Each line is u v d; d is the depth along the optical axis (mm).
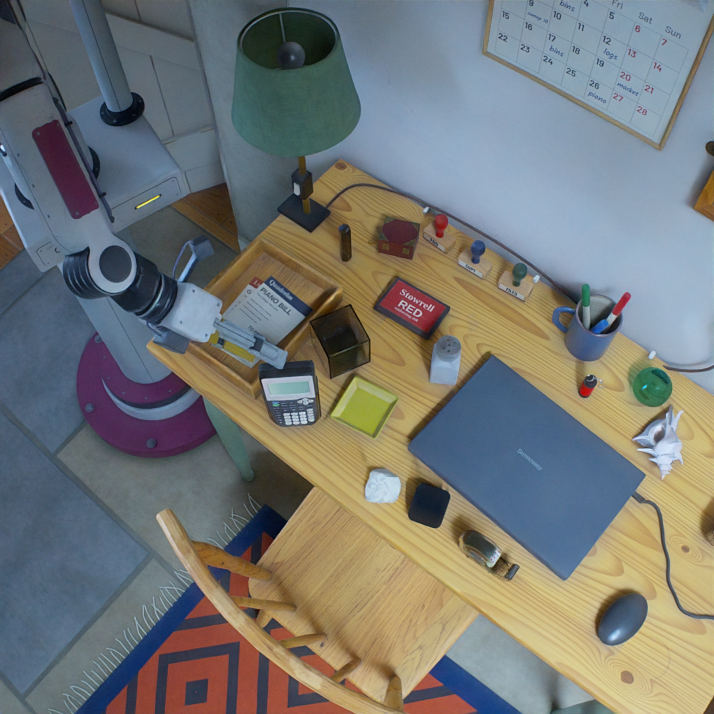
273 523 1923
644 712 1027
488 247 1441
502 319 1338
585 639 1081
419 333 1312
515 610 1106
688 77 865
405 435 1241
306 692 1727
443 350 1204
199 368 1306
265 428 1252
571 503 1157
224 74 1603
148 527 1928
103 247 855
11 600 1837
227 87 1637
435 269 1389
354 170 1503
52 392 2112
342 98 1120
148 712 1706
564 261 1316
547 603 1109
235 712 1707
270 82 1057
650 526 1158
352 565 1433
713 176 934
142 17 1795
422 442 1210
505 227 1360
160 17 1816
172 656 1769
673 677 1048
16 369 2148
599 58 941
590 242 1233
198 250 959
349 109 1148
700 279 1116
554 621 1096
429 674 1741
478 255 1332
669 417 1219
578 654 1072
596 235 1210
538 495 1164
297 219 1434
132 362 1854
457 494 1193
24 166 806
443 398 1270
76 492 1973
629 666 1059
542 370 1290
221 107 1722
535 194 1239
